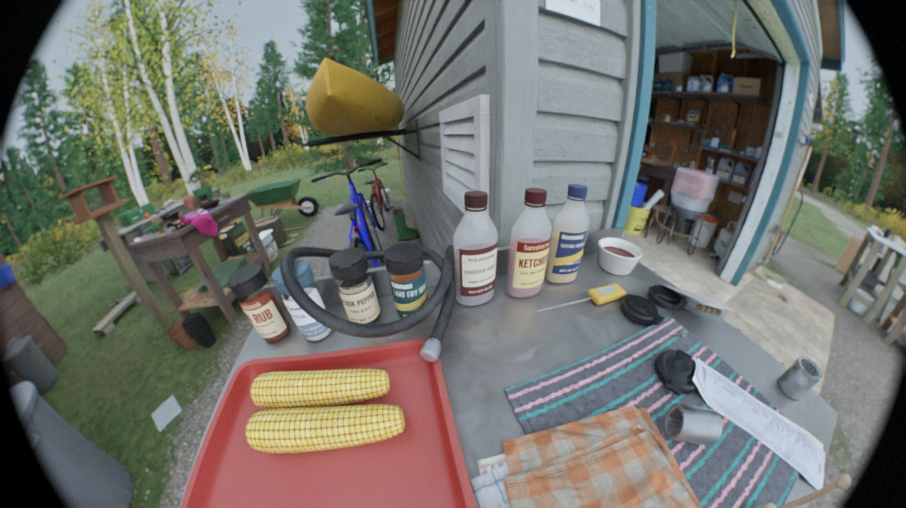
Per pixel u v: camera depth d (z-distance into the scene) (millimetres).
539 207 334
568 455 171
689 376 213
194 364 1102
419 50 1059
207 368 1097
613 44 370
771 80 1171
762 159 1198
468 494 147
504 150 418
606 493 133
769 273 1641
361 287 320
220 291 1400
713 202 2199
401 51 1937
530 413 225
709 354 244
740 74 1474
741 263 1508
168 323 1371
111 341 1067
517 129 404
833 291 1135
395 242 2685
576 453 171
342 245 2674
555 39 344
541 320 358
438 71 785
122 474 355
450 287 353
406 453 194
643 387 228
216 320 1500
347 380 230
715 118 1970
